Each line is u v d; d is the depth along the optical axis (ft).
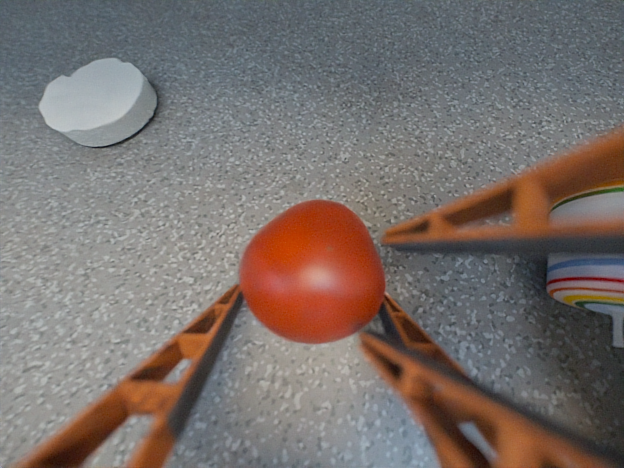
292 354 0.345
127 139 0.521
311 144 0.483
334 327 0.215
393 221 0.410
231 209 0.440
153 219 0.443
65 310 0.391
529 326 0.339
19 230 0.453
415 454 0.296
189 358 0.221
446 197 0.420
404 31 0.593
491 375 0.320
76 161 0.507
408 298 0.363
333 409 0.318
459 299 0.358
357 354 0.340
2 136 0.549
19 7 0.758
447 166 0.443
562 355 0.323
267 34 0.625
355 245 0.224
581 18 0.568
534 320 0.341
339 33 0.607
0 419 0.339
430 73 0.534
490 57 0.540
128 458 0.313
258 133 0.503
